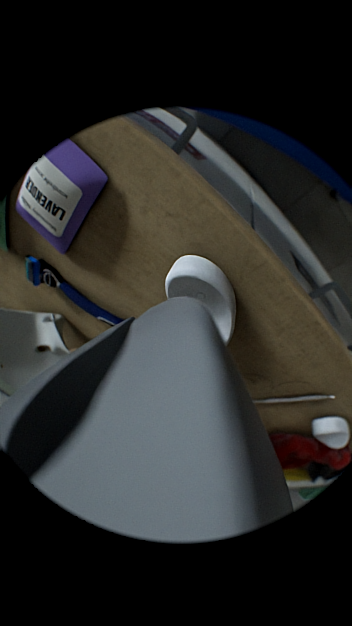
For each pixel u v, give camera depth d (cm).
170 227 14.3
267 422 34.3
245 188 37.7
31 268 19.9
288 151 49.7
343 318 45.6
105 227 15.7
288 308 16.4
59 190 12.6
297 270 29.1
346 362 18.7
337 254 83.7
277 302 16.3
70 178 12.0
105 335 6.4
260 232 24.2
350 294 94.8
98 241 16.9
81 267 19.7
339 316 41.1
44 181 12.1
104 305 23.1
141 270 17.9
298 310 16.3
